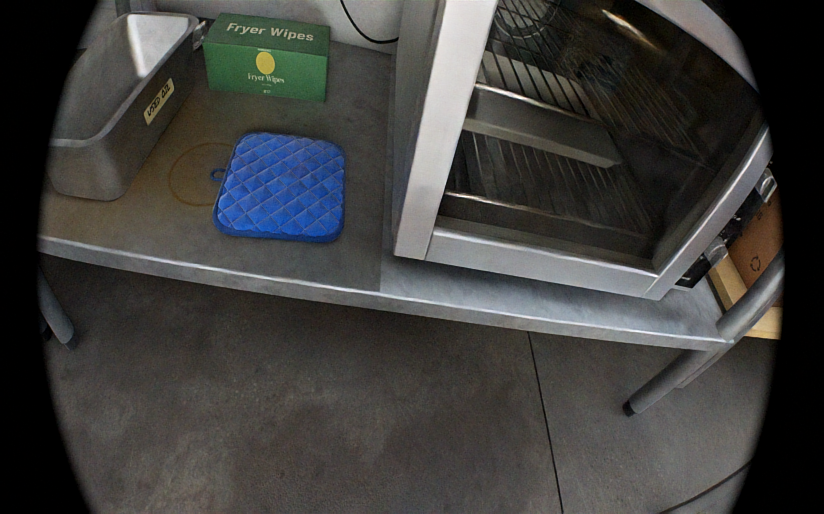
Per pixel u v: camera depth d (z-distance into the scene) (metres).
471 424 0.693
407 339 0.765
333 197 0.501
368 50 0.812
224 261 0.415
